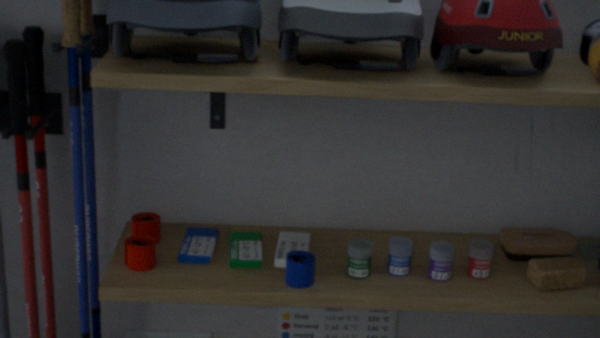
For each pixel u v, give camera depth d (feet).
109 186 4.872
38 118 4.530
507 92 3.928
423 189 4.927
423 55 4.461
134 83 3.869
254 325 5.195
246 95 4.715
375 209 4.961
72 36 4.103
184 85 3.878
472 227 5.015
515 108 4.780
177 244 4.690
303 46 4.516
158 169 4.845
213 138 4.793
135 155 4.814
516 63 4.400
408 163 4.872
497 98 3.937
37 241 4.974
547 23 3.861
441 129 4.810
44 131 4.581
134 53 4.080
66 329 5.171
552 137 4.842
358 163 4.864
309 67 4.106
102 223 4.946
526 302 4.295
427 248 4.801
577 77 4.191
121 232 4.968
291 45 4.042
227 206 4.931
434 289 4.361
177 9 3.653
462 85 3.938
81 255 4.506
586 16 4.617
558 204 4.981
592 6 4.600
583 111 4.796
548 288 4.389
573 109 4.790
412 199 4.946
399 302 4.276
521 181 4.927
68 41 4.099
